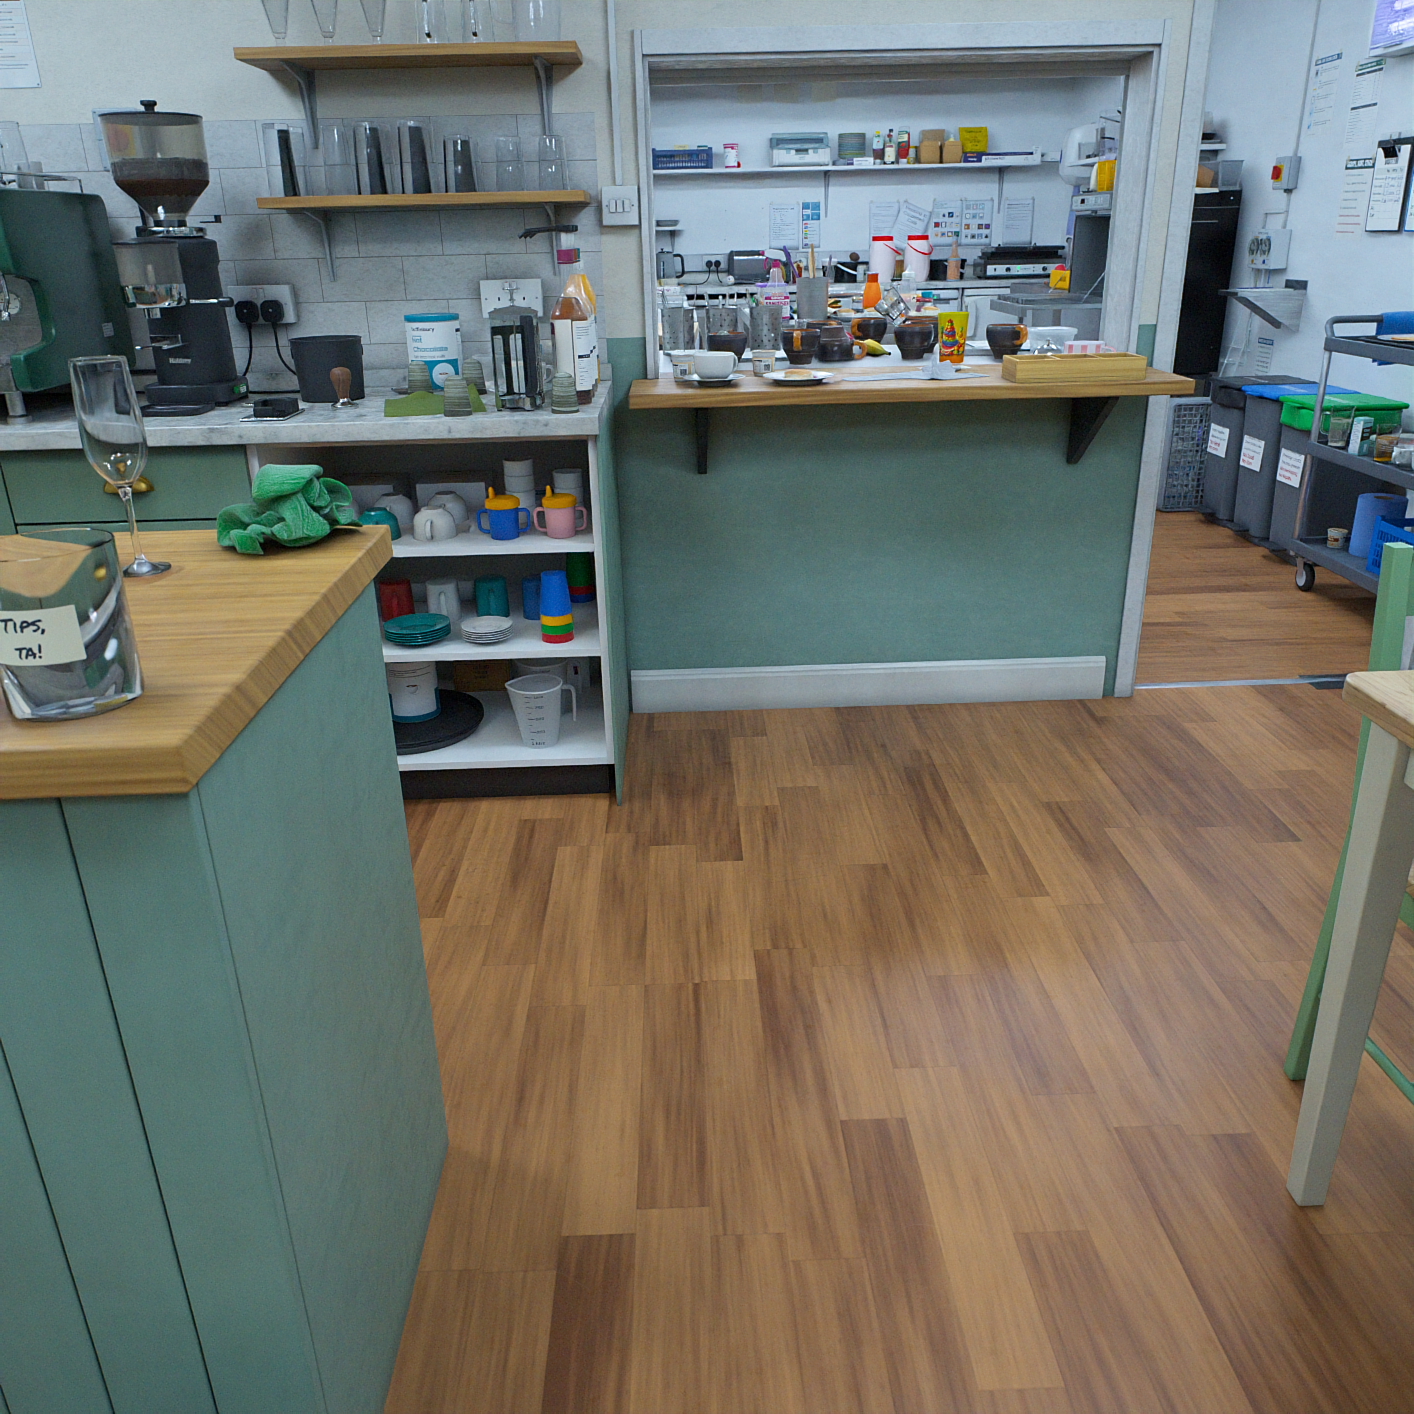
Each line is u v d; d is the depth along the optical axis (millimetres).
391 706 2863
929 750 2967
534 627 2752
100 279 2654
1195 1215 1562
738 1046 1906
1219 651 3600
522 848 2539
